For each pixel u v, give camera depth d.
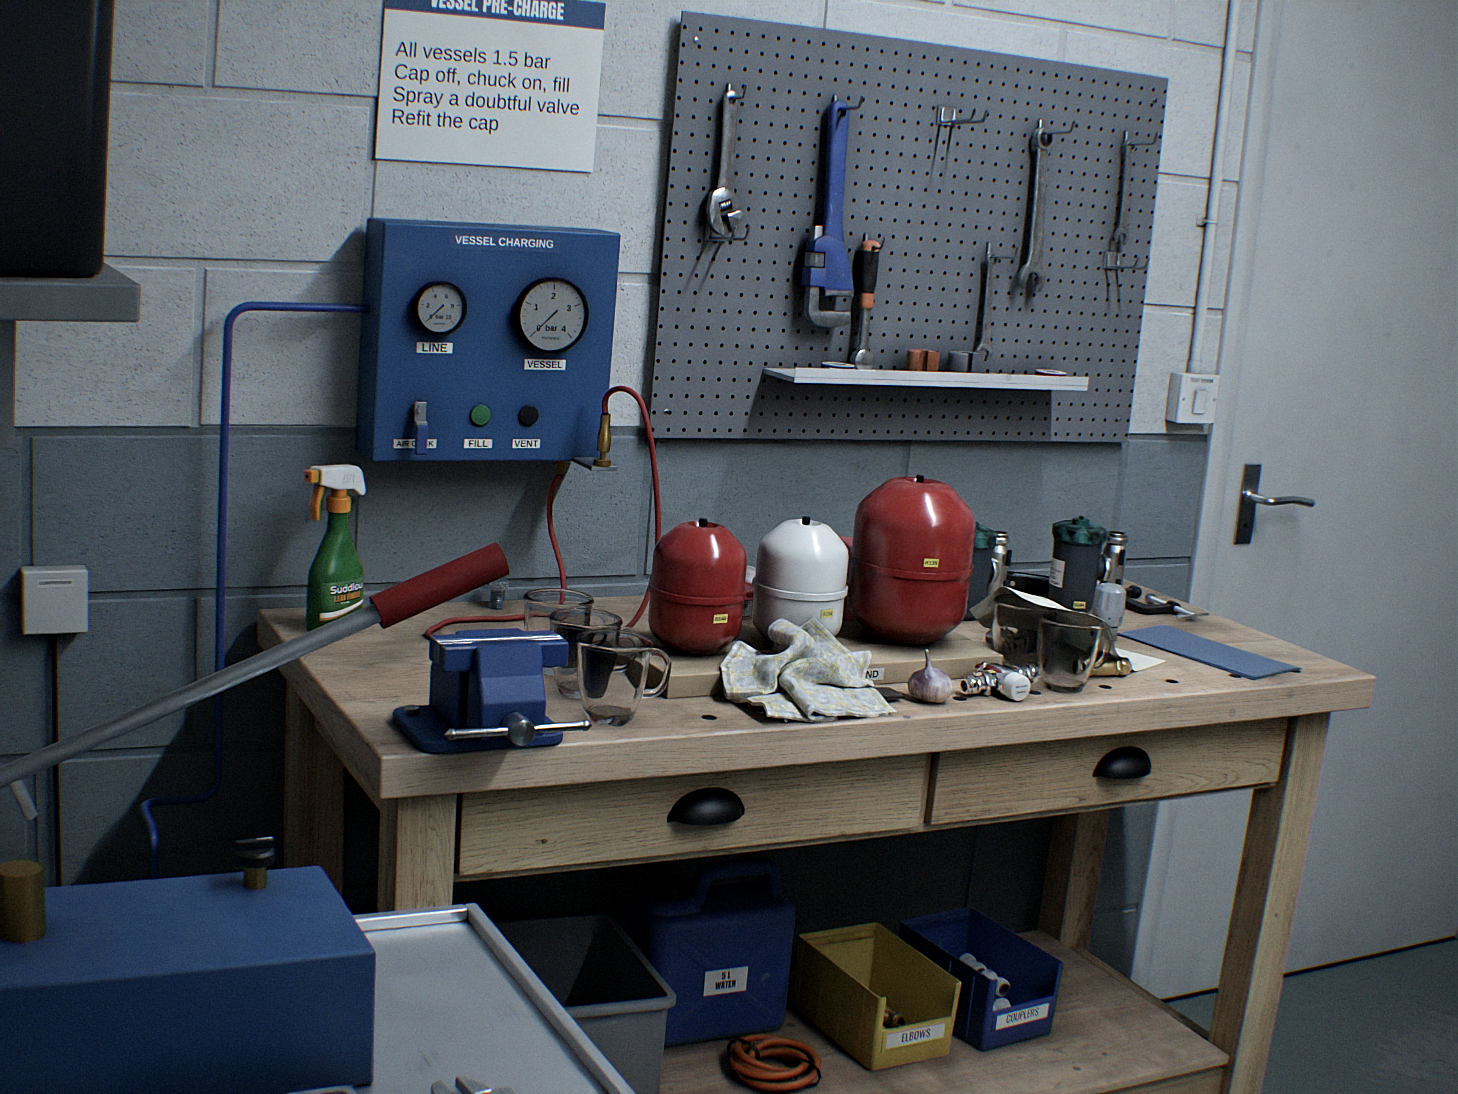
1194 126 2.986
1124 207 2.901
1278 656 2.651
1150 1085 2.666
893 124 2.698
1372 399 3.327
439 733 1.954
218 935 1.242
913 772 2.300
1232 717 2.461
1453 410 3.439
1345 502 3.355
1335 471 3.323
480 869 2.053
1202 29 2.949
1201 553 3.192
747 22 2.553
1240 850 3.443
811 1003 2.739
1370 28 3.121
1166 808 3.300
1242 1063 2.718
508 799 2.049
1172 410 3.079
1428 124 3.238
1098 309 2.951
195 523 2.389
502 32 2.416
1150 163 2.932
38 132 0.859
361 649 2.294
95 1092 1.175
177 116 2.253
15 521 2.278
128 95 2.218
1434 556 3.508
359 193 2.385
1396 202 3.243
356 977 1.245
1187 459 3.145
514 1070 1.314
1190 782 2.531
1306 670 2.582
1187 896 3.406
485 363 2.418
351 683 2.149
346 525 2.335
